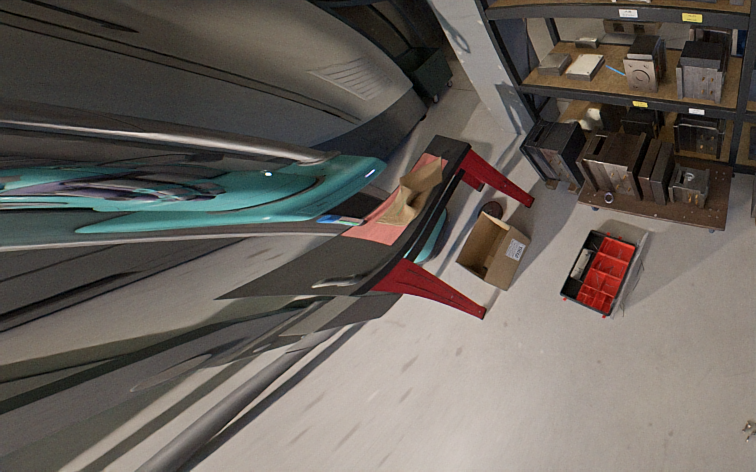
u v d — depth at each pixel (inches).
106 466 36.33
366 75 57.78
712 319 49.06
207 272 48.43
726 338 46.74
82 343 43.92
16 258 44.14
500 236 56.52
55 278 45.38
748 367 43.10
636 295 51.44
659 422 35.59
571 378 39.31
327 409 35.61
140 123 30.81
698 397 39.23
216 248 50.00
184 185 26.44
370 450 33.00
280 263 48.39
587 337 45.17
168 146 46.22
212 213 31.64
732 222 62.57
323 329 36.96
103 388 33.82
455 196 61.93
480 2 41.05
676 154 69.71
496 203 60.99
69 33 43.06
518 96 63.24
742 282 53.91
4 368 43.31
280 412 36.20
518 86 57.52
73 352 43.39
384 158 65.27
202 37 46.25
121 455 36.61
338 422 34.77
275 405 36.66
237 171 31.44
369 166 37.47
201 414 37.39
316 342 37.44
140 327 44.26
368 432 33.85
